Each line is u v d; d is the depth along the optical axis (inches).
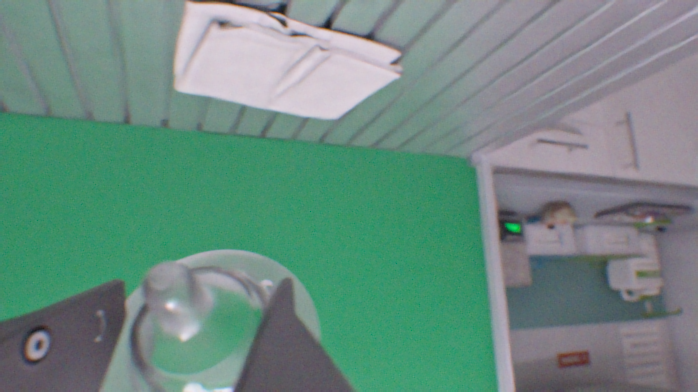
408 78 22.43
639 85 57.51
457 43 19.99
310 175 29.65
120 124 25.92
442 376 30.16
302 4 16.67
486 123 28.49
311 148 30.09
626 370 78.99
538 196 49.48
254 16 16.89
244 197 27.71
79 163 24.70
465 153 33.95
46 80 21.04
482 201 34.13
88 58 19.44
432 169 33.40
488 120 28.03
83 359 4.65
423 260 31.49
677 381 83.36
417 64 21.17
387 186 31.66
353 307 28.84
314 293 28.08
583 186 48.66
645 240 78.51
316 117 24.87
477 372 31.21
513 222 56.18
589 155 51.21
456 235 32.96
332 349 27.77
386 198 31.42
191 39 17.98
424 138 30.53
